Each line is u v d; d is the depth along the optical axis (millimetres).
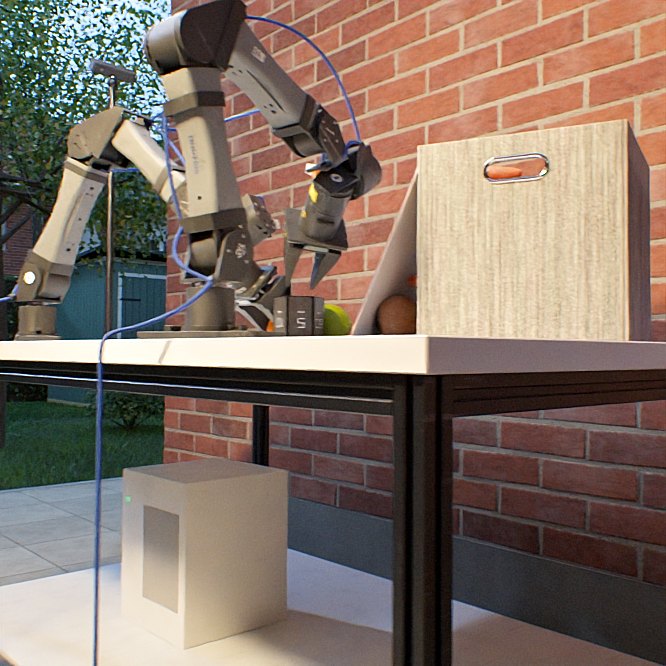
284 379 764
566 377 777
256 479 1552
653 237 1644
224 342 827
